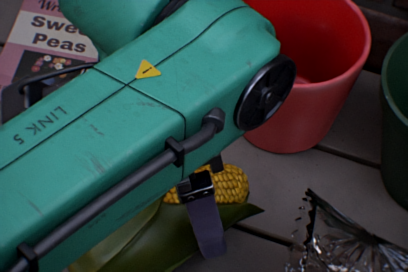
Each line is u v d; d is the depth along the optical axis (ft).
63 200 1.415
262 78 1.598
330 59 2.692
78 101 1.518
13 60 2.805
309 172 2.647
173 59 1.578
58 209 1.411
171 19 1.629
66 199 1.417
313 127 2.569
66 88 1.533
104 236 1.553
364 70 2.863
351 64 2.573
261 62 1.593
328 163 2.667
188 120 1.528
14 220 1.387
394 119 2.344
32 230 1.394
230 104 1.595
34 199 1.409
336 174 2.647
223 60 1.582
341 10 2.588
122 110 1.512
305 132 2.580
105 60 1.571
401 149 2.411
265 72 1.595
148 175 1.484
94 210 1.436
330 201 2.597
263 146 2.657
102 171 1.447
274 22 2.679
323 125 2.588
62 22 2.896
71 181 1.430
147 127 1.495
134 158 1.479
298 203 2.589
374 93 2.813
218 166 2.057
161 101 1.526
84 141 1.474
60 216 1.423
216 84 1.552
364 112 2.772
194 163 1.625
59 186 1.424
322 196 2.605
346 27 2.593
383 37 2.824
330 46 2.672
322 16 2.639
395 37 2.809
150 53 1.584
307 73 2.777
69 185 1.426
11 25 2.899
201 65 1.574
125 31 1.662
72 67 1.920
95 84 1.540
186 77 1.557
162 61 1.575
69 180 1.431
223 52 1.592
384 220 2.571
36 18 2.900
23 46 2.837
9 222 1.384
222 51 1.593
